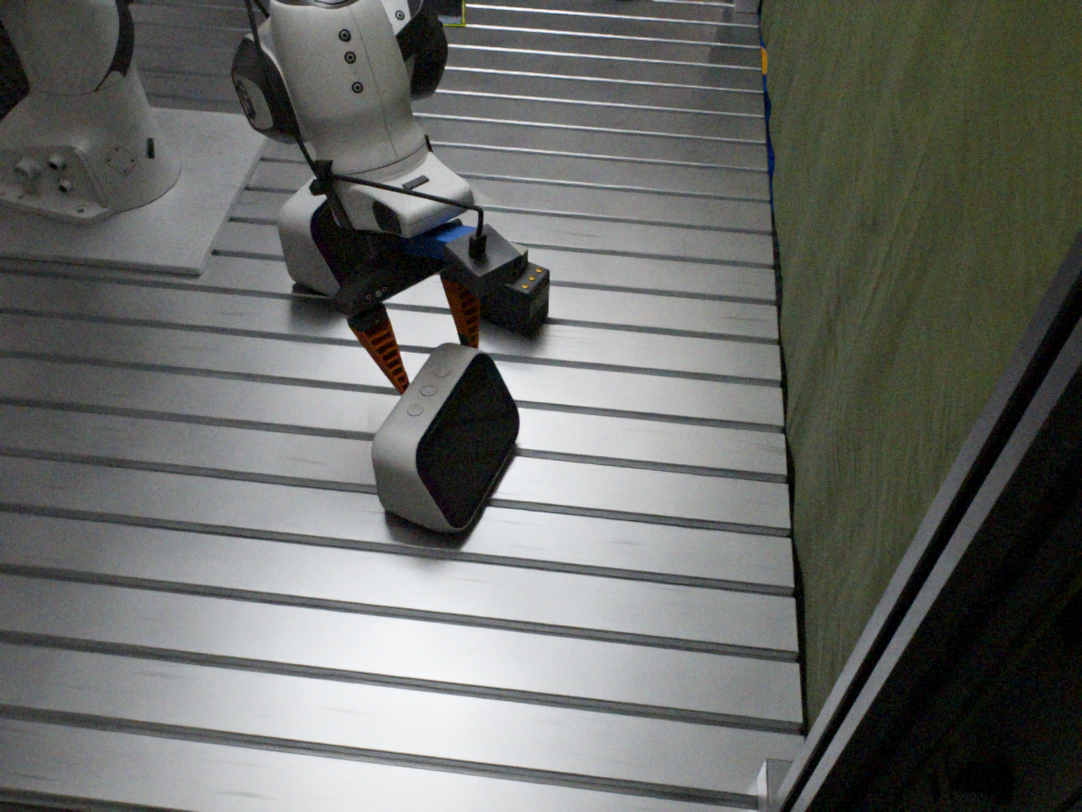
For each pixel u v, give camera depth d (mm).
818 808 564
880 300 675
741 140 1282
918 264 604
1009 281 464
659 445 944
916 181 624
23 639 813
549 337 1037
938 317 565
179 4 1493
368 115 731
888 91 716
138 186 1140
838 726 539
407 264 823
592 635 821
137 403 967
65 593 828
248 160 1214
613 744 751
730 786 731
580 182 1215
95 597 826
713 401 982
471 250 713
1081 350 294
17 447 929
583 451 937
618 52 1421
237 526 875
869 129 764
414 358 1014
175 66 1375
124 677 780
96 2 1006
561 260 1119
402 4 816
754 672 792
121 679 778
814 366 867
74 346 1017
